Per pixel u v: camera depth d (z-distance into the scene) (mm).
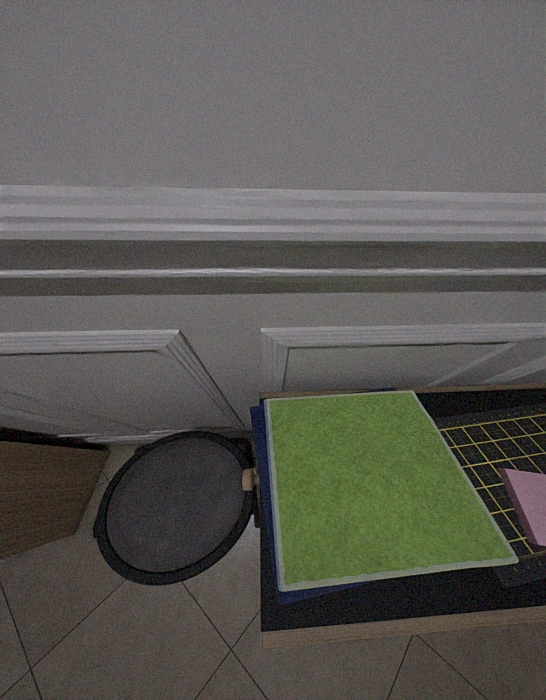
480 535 212
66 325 204
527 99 88
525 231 120
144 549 398
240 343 248
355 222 113
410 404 311
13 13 66
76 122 87
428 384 402
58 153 96
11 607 603
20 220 105
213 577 651
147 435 806
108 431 677
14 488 547
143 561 388
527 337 246
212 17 69
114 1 66
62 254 130
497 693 531
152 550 397
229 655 559
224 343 246
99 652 557
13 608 602
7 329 205
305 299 187
